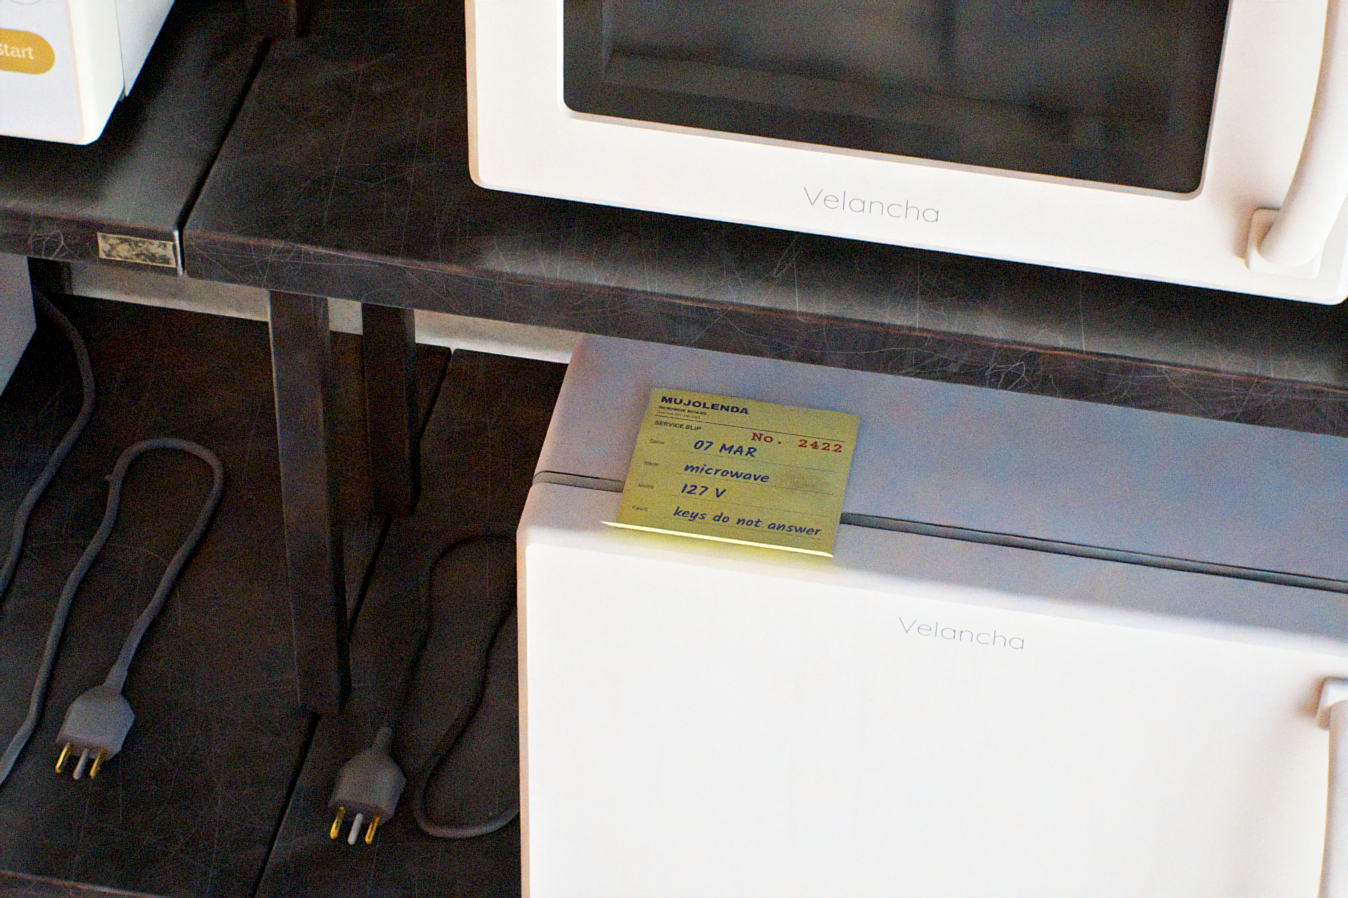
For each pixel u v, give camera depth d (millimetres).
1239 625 1490
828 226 1412
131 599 1909
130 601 1908
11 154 1477
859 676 1547
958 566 1513
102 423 2019
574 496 1543
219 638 1888
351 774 1789
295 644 1816
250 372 2055
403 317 1864
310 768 1817
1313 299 1389
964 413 1589
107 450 2001
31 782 1805
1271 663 1495
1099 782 1565
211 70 1526
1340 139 1283
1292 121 1332
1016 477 1556
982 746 1563
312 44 1542
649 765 1613
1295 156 1343
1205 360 1390
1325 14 1296
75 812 1790
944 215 1396
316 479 1729
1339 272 1376
